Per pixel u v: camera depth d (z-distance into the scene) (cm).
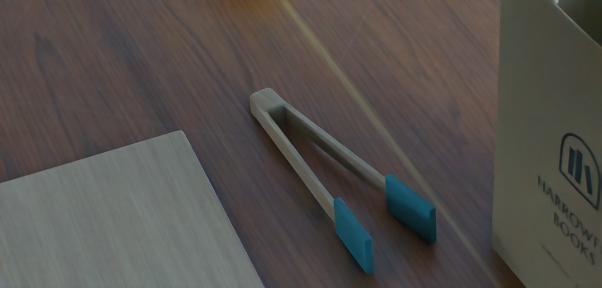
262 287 108.0
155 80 128.6
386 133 121.9
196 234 112.2
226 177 119.2
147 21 134.8
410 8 133.9
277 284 110.4
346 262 111.6
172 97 126.8
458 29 131.2
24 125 125.4
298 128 121.8
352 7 134.5
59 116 125.9
